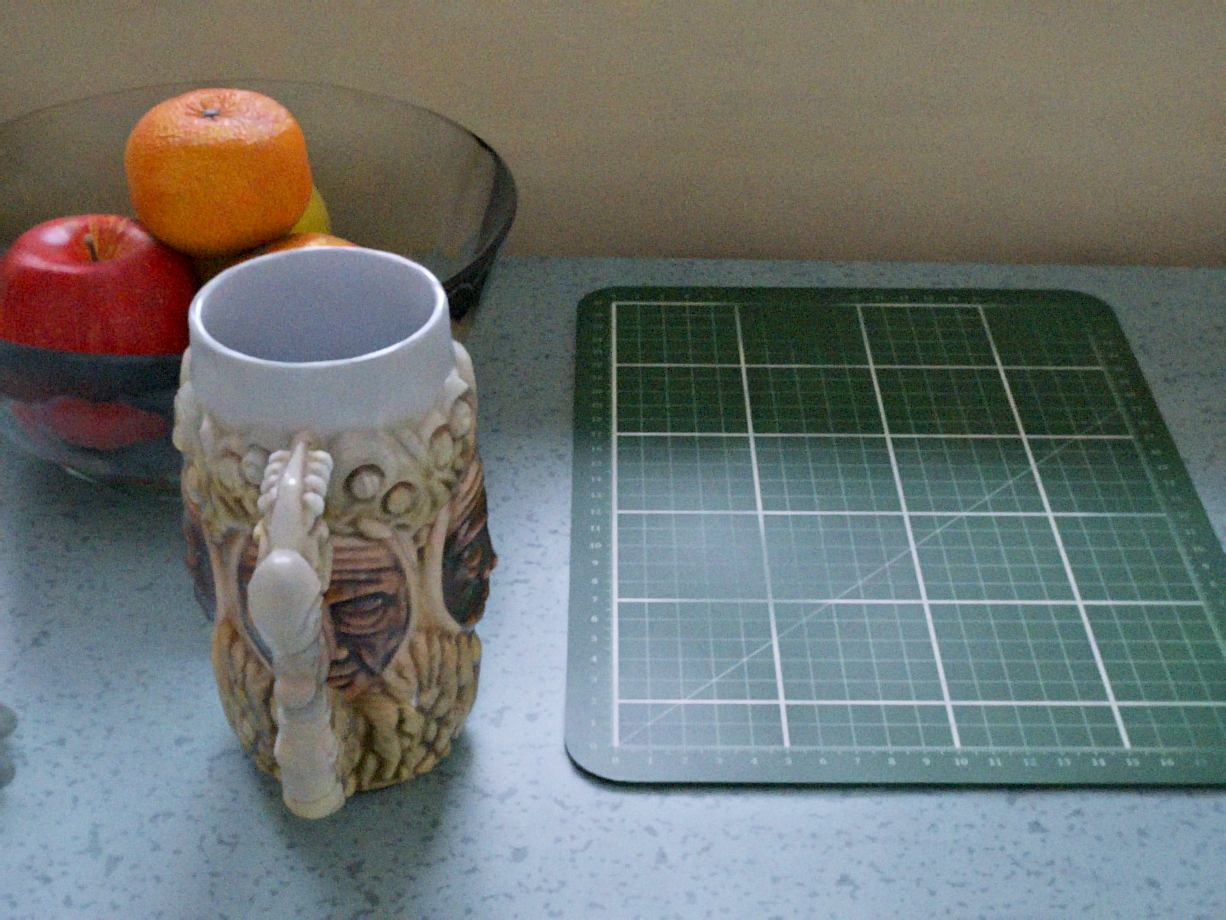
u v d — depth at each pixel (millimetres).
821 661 593
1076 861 525
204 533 502
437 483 492
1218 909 510
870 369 743
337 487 477
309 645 448
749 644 600
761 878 519
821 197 842
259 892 513
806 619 611
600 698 578
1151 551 643
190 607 618
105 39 809
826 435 703
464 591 520
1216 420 719
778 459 689
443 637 525
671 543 645
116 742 563
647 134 827
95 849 526
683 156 833
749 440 699
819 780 548
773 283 808
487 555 532
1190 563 637
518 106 822
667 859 525
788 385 732
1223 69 806
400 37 806
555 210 848
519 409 722
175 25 805
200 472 489
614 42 805
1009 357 752
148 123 641
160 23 805
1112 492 673
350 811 540
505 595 625
